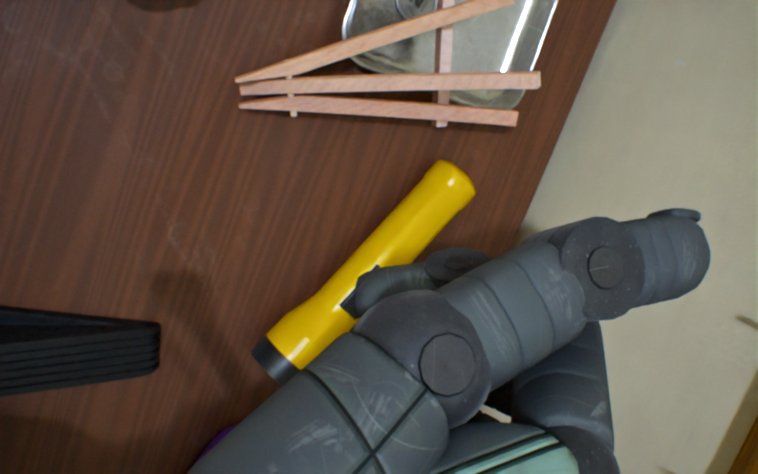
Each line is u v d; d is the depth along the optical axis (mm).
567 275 157
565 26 487
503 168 501
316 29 423
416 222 454
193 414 465
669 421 395
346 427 130
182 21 392
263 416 135
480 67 468
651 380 413
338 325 449
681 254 170
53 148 385
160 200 417
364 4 426
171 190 418
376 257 451
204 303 446
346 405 133
